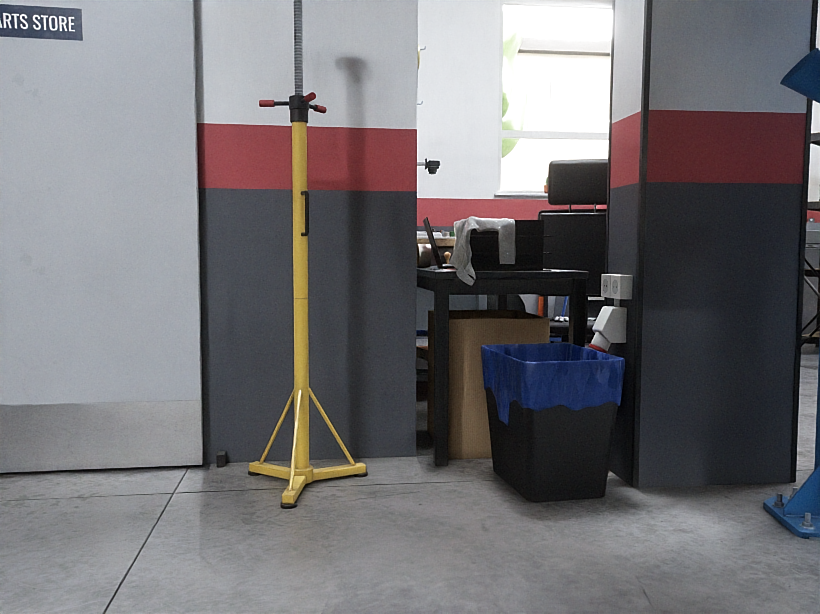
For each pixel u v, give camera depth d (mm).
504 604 1701
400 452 2925
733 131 2503
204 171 2747
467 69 6242
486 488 2537
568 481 2403
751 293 2556
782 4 2492
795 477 2625
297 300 2508
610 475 2695
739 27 2479
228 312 2797
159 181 2681
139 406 2729
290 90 2767
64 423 2699
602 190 3498
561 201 3549
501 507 2348
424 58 6188
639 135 2489
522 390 2337
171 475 2681
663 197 2488
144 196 2678
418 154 6240
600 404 2379
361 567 1897
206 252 2770
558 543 2059
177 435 2755
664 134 2472
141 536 2106
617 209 2668
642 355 2520
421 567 1898
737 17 2475
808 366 5382
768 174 2531
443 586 1790
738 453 2593
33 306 2656
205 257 2771
